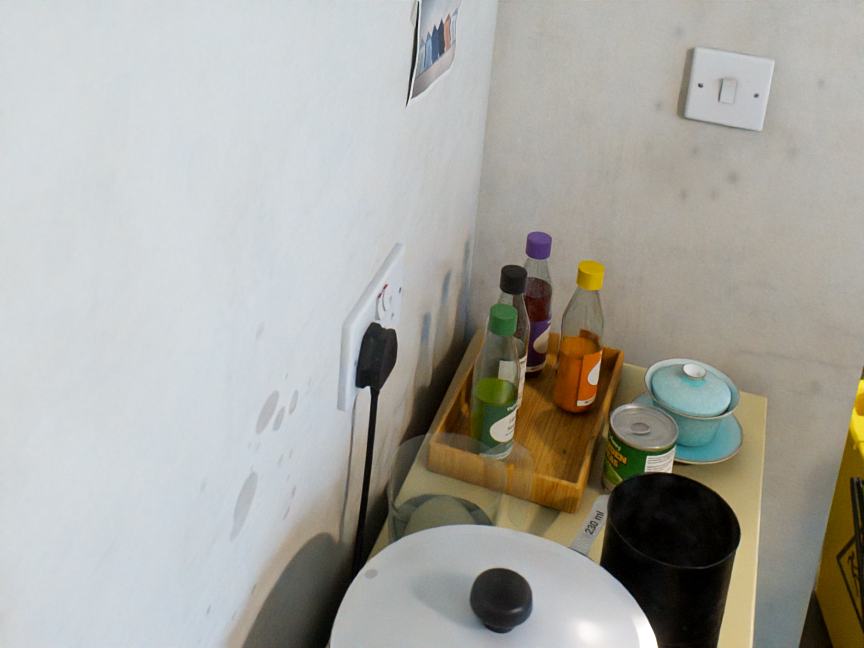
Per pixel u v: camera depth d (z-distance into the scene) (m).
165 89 0.614
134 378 0.635
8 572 0.543
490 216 1.483
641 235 1.429
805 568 1.495
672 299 1.442
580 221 1.448
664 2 1.338
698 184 1.389
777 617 1.528
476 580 0.819
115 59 0.560
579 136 1.416
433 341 1.365
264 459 0.862
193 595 0.771
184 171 0.652
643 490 0.981
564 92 1.405
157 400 0.668
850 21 1.284
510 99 1.429
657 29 1.350
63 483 0.579
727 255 1.404
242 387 0.794
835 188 1.342
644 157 1.399
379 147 1.016
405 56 1.048
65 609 0.603
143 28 0.581
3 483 0.527
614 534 0.918
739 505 1.234
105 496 0.625
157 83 0.604
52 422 0.559
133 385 0.636
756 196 1.372
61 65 0.516
